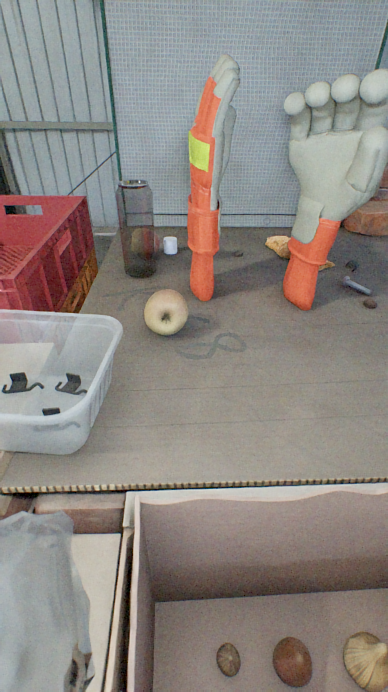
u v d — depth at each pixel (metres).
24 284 0.585
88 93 2.121
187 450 0.338
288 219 0.941
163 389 0.410
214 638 0.301
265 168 0.862
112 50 0.708
